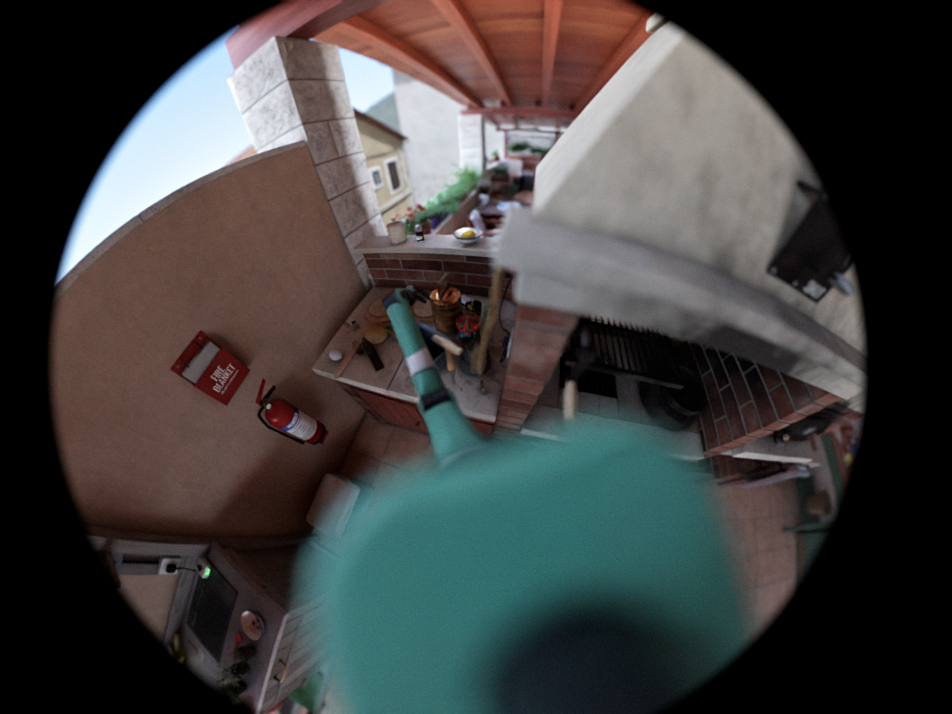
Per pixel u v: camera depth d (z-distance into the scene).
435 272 1.180
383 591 0.054
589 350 0.387
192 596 0.330
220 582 0.406
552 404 0.913
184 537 0.412
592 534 0.060
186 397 0.514
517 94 2.083
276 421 0.838
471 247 0.960
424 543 0.064
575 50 0.740
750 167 0.111
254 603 0.393
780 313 0.161
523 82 1.609
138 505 0.282
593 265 0.235
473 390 0.897
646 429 0.081
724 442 0.568
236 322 0.689
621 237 0.266
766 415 0.394
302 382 1.123
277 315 0.886
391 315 0.647
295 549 0.946
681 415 0.708
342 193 1.017
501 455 0.086
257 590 0.430
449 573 0.058
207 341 0.570
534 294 0.361
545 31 0.522
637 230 0.251
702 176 0.161
